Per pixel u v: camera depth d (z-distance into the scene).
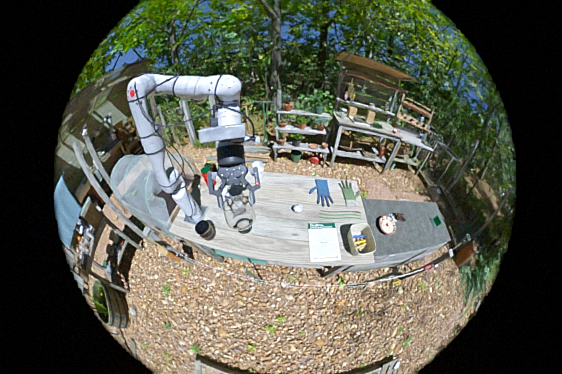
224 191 0.798
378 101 1.796
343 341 0.606
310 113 2.069
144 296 0.646
